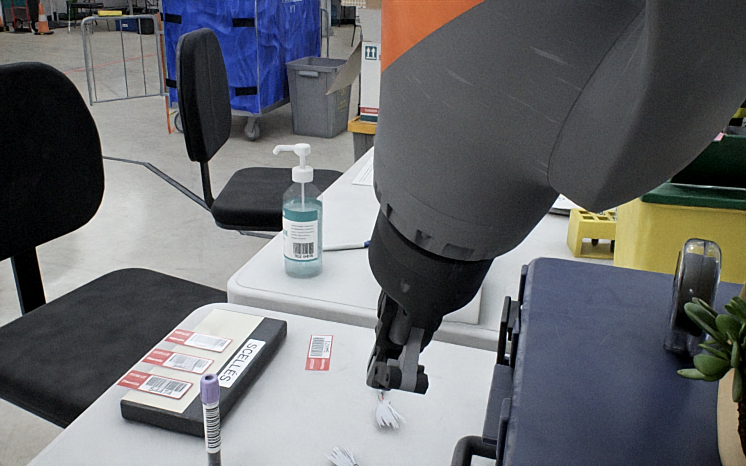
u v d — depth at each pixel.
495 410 0.456
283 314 0.859
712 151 0.743
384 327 0.426
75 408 1.090
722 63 0.197
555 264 0.599
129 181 3.790
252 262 1.006
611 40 0.219
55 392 1.120
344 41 10.907
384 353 0.449
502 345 0.553
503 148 0.262
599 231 1.027
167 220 3.237
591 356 0.458
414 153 0.299
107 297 1.431
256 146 4.580
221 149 4.483
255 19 4.318
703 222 0.771
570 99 0.230
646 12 0.188
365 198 1.290
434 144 0.285
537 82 0.232
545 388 0.422
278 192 2.110
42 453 0.609
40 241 1.378
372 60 2.890
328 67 4.618
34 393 1.131
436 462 0.608
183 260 2.810
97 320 1.339
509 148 0.260
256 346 0.741
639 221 0.799
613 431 0.384
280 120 5.355
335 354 0.771
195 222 3.221
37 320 1.334
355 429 0.648
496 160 0.272
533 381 0.429
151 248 2.920
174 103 4.707
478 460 0.612
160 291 1.461
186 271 2.711
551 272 0.583
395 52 0.280
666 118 0.211
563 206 1.208
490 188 0.291
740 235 0.770
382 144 0.324
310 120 4.839
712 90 0.206
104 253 2.860
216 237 3.051
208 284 2.606
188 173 3.959
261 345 0.743
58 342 1.260
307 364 0.750
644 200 0.767
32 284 1.440
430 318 0.386
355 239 1.095
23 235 1.338
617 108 0.217
